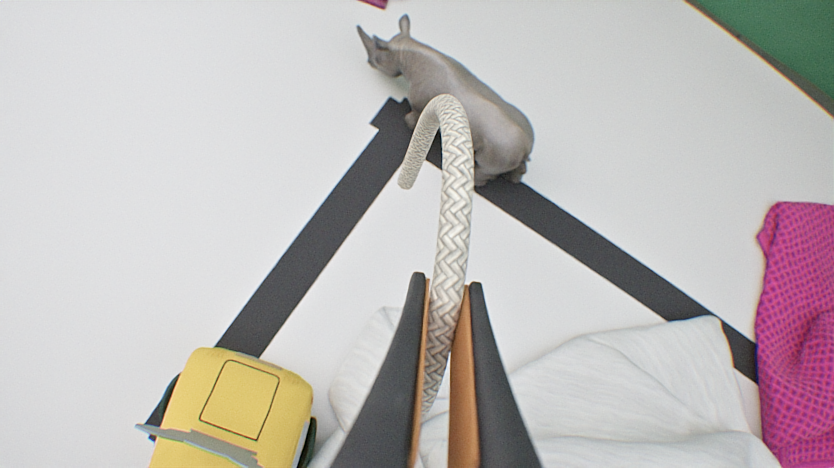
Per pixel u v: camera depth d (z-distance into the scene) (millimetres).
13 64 359
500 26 415
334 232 357
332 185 365
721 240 392
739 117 425
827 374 338
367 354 331
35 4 374
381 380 100
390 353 109
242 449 256
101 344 320
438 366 142
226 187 356
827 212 395
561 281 368
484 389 103
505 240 370
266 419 270
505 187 380
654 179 398
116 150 353
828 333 352
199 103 369
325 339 339
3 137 345
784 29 419
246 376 280
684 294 377
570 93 407
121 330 324
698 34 442
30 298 321
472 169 141
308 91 381
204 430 264
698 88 426
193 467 259
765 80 441
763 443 326
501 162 334
